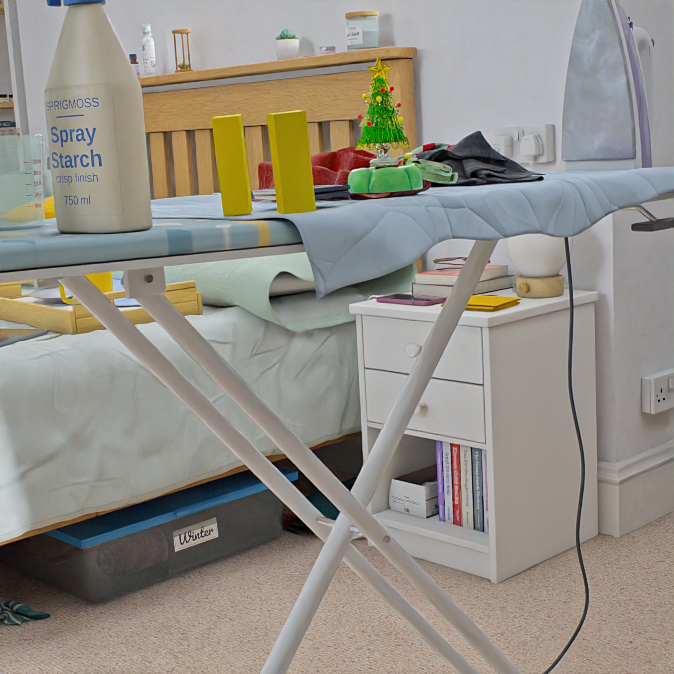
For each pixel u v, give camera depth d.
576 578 2.464
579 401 2.609
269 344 2.621
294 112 1.042
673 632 2.182
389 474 2.730
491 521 2.437
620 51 1.591
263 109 3.244
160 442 2.409
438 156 1.472
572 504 2.625
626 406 2.691
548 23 2.621
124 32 3.774
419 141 2.949
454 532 2.554
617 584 2.420
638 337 2.701
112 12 3.803
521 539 2.501
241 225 1.005
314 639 2.237
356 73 2.969
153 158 3.668
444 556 2.568
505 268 2.738
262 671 1.290
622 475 2.673
